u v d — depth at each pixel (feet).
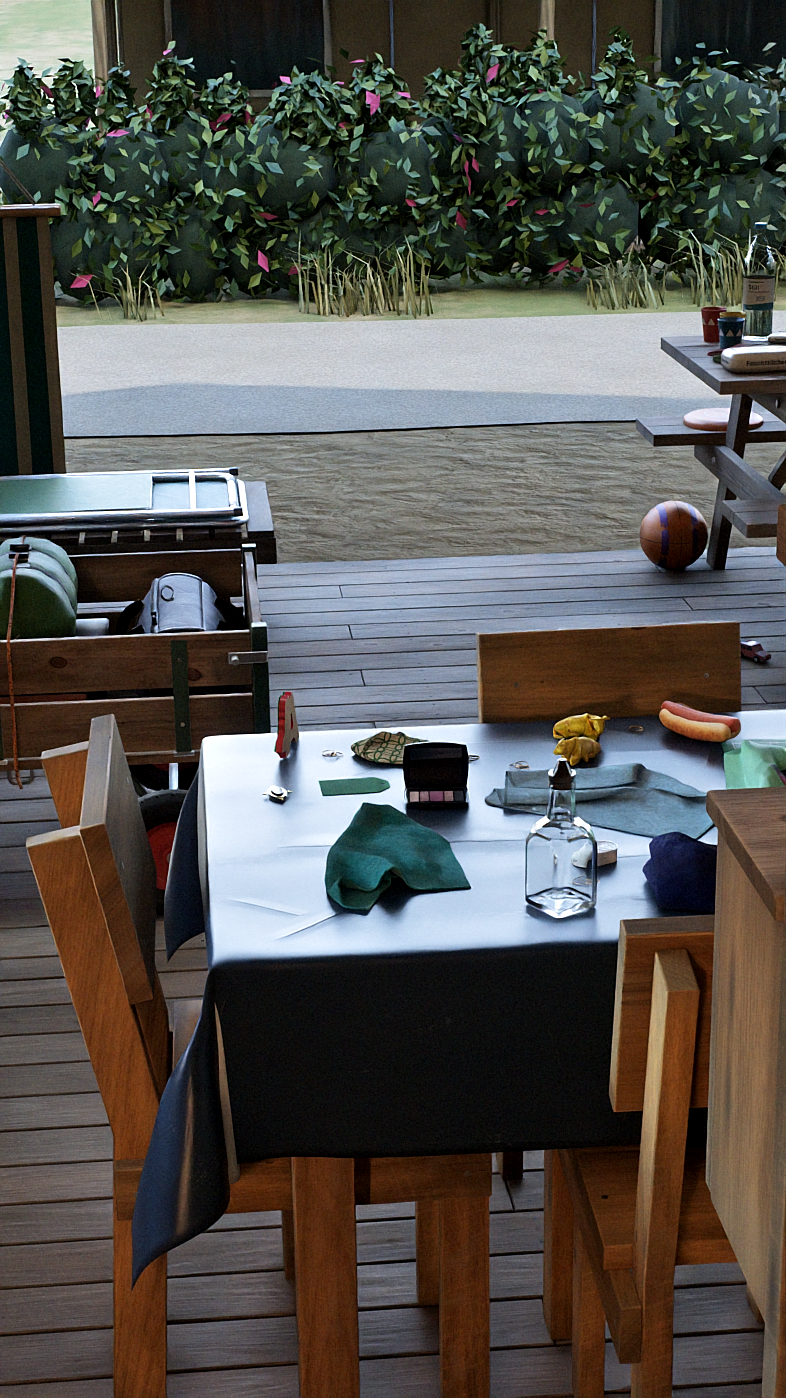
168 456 27.370
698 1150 8.230
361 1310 9.864
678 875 7.814
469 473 26.173
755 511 17.982
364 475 26.139
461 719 17.571
